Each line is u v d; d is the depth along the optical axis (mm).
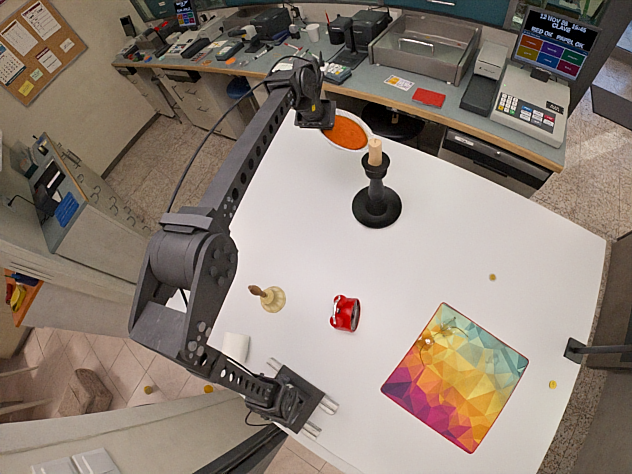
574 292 594
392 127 1153
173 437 588
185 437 621
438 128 1555
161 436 559
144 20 2036
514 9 717
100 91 2068
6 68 1229
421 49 866
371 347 661
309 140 1012
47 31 1366
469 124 780
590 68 707
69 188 1118
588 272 605
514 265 671
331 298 738
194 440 634
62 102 1786
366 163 627
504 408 520
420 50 863
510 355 573
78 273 1034
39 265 834
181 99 1918
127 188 2349
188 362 207
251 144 334
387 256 761
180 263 223
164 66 1520
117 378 1500
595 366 963
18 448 244
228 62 1210
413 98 851
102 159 2424
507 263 679
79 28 1584
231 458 654
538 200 1518
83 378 1376
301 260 804
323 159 957
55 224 1014
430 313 669
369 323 690
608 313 1053
